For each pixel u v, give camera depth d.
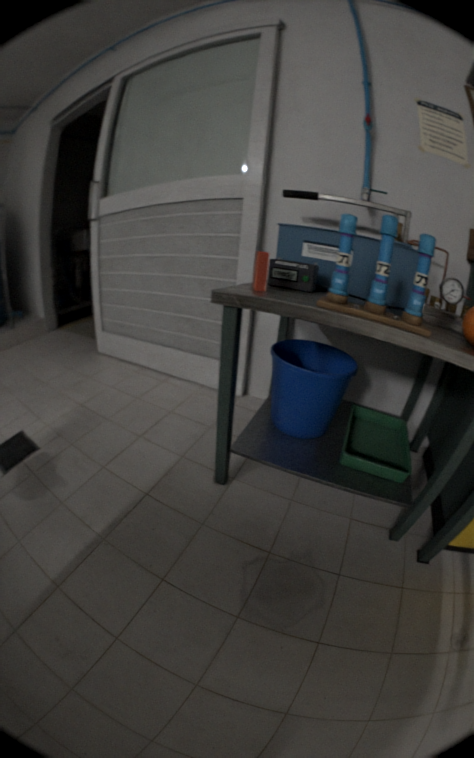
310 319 0.472
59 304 2.194
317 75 0.487
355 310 0.442
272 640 0.400
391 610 0.432
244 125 0.746
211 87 0.662
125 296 1.362
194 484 0.817
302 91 0.566
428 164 0.545
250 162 0.791
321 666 0.328
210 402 1.252
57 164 2.036
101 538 0.588
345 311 0.451
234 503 0.765
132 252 1.217
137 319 1.394
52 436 0.906
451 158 0.475
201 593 0.502
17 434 0.869
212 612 0.460
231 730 0.179
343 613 0.451
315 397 0.723
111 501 0.706
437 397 0.876
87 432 0.966
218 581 0.537
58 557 0.496
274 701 0.253
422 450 1.019
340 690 0.258
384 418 0.897
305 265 0.608
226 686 0.290
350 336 1.006
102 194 1.132
